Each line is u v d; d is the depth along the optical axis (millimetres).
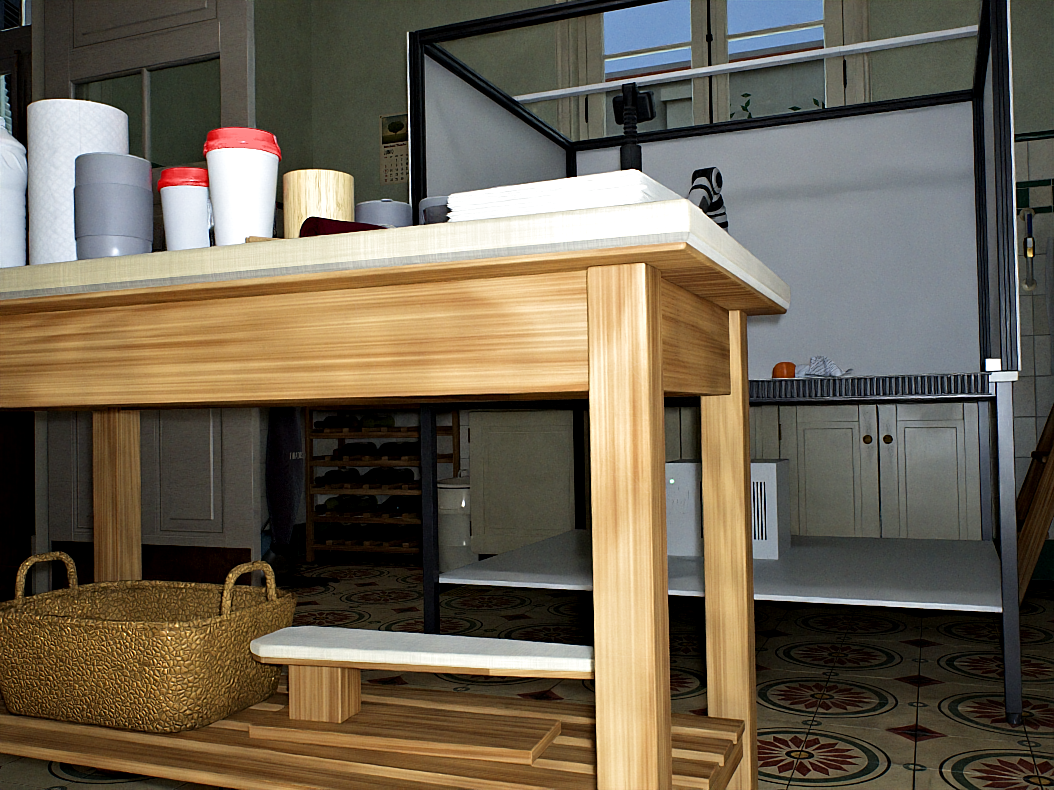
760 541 2754
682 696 2226
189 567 3266
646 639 922
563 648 1264
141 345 1188
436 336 1038
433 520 2508
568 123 4334
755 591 2256
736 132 3391
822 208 3278
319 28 4846
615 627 934
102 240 1181
